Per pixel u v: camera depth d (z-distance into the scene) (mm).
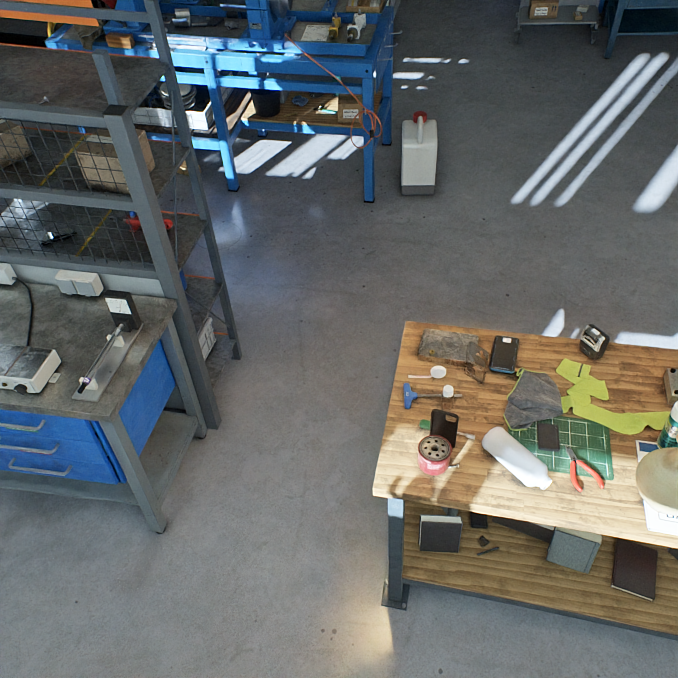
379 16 4393
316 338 3770
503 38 6272
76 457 2581
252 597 2775
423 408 2309
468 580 2558
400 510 2239
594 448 2170
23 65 2540
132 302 2524
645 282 3960
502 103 5484
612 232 4290
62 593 2838
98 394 2382
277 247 4357
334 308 3934
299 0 4499
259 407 3446
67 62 2553
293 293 4041
